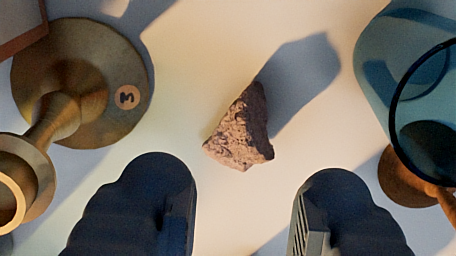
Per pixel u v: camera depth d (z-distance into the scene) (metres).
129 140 0.365
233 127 0.331
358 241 0.191
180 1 0.335
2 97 0.352
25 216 0.232
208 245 0.394
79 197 0.378
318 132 0.366
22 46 0.291
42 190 0.228
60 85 0.322
